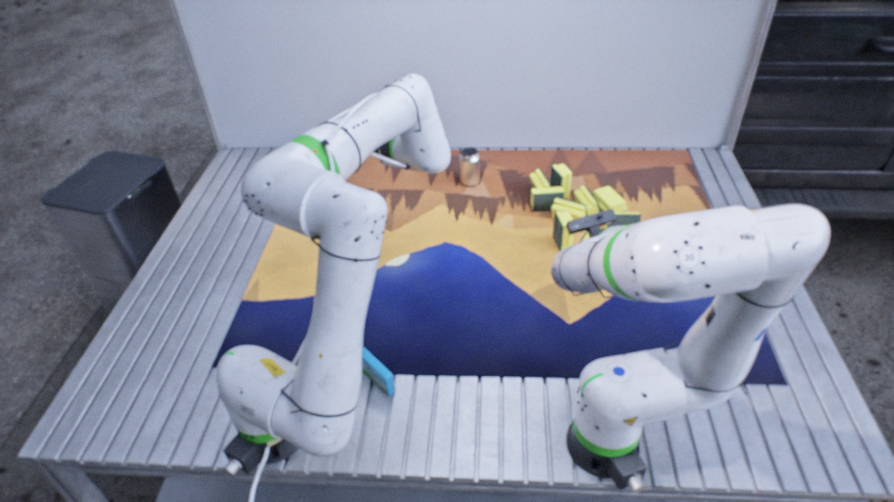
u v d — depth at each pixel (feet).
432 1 6.267
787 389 4.556
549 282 5.523
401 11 6.356
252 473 4.286
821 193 8.576
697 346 3.567
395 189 6.743
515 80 6.771
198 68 6.915
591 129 7.103
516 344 4.986
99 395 4.775
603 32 6.355
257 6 6.421
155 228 7.970
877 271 9.362
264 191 3.474
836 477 4.013
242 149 7.563
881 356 8.128
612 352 4.882
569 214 5.766
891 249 9.730
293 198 3.379
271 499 6.147
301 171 3.456
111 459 4.339
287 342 5.104
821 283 9.208
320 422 3.585
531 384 4.692
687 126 6.993
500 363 4.843
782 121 8.065
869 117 7.913
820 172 8.527
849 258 9.611
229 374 3.882
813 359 4.757
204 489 6.257
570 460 4.194
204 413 4.609
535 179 6.450
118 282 8.007
